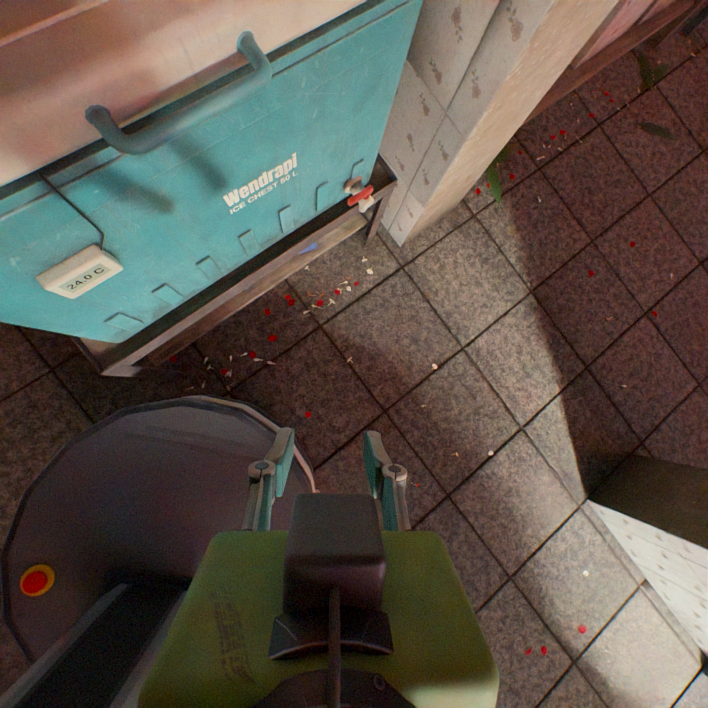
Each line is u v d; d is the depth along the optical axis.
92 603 0.584
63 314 0.424
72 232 0.329
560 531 1.006
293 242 0.663
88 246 0.355
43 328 0.431
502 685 0.933
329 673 0.083
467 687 0.093
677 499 0.851
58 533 0.587
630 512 0.901
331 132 0.461
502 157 1.103
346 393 0.947
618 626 1.004
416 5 0.362
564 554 1.000
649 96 1.227
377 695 0.087
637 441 1.078
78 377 0.846
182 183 0.365
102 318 0.487
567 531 1.009
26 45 0.228
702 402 1.131
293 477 0.657
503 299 1.053
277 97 0.344
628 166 1.187
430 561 0.131
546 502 1.008
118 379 0.860
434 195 0.747
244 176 0.422
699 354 1.149
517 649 0.950
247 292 0.864
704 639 0.977
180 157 0.330
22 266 0.326
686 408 1.119
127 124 0.276
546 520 1.002
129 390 0.861
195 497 0.626
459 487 0.972
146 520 0.609
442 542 0.143
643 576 1.033
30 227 0.293
